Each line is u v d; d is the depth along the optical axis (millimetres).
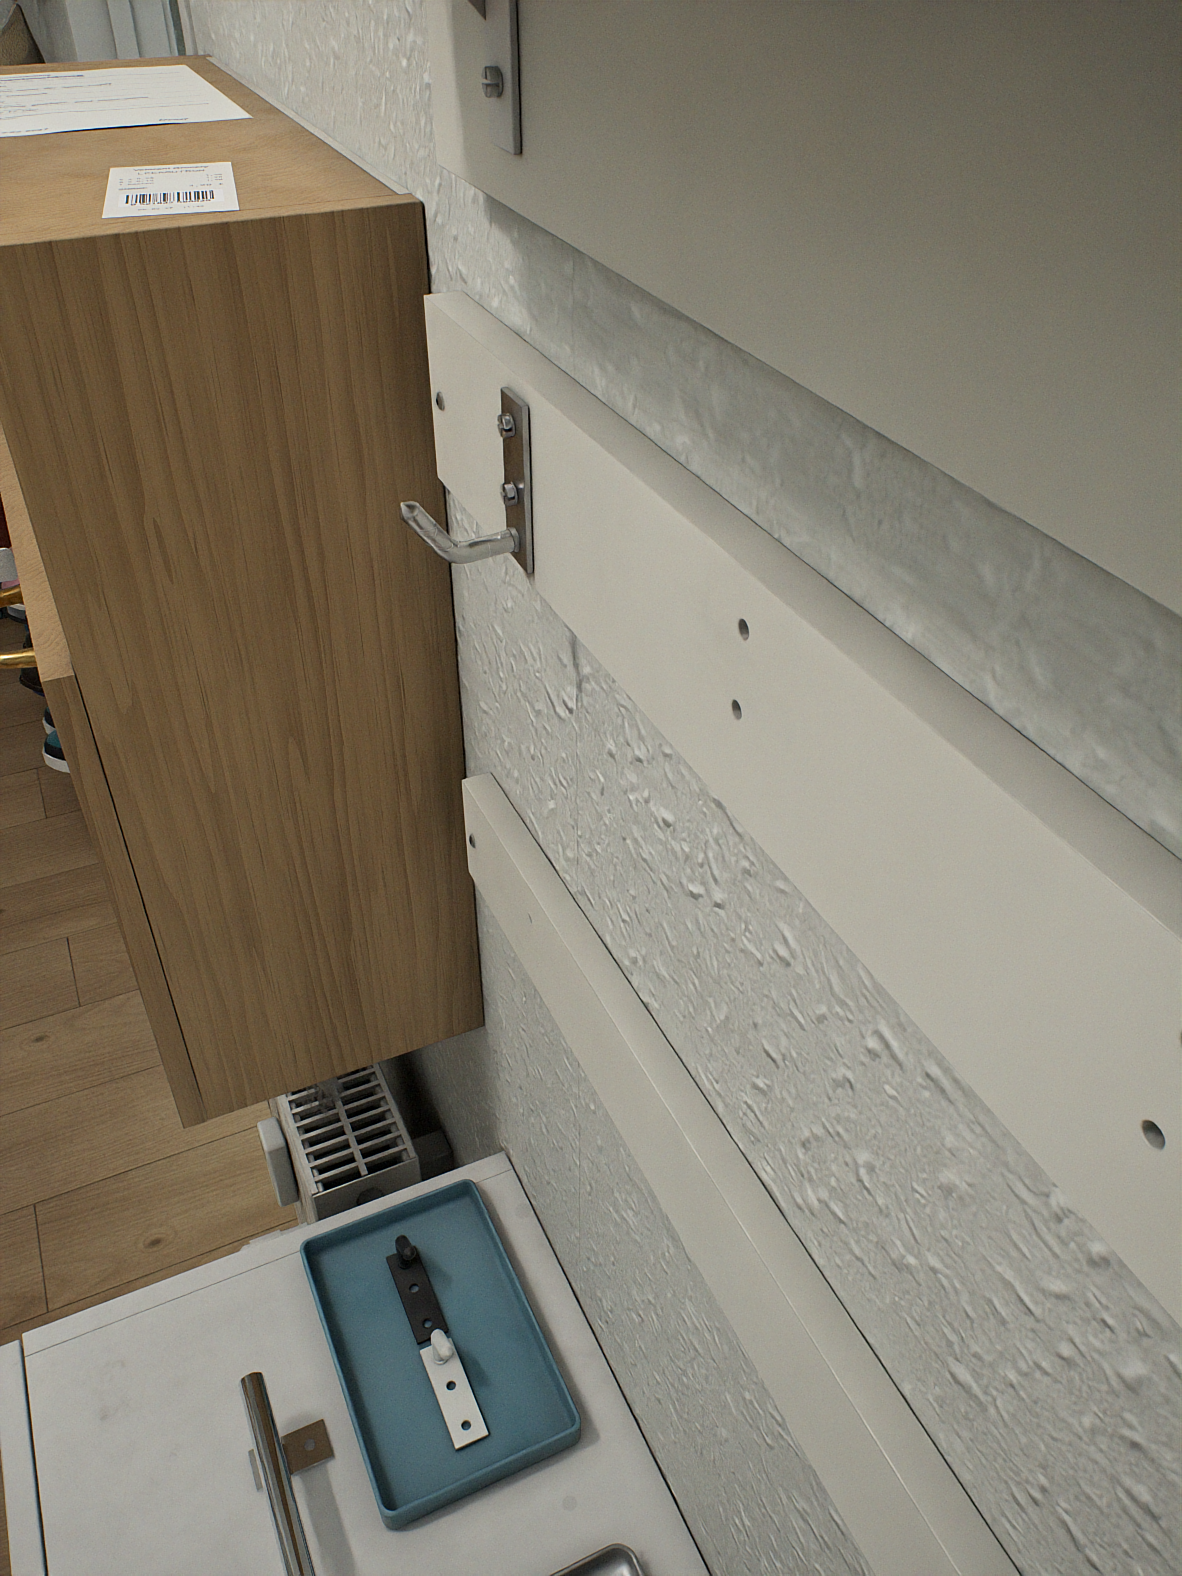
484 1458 778
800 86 273
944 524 295
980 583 289
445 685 728
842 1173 436
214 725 678
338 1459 780
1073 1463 349
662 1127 545
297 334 580
